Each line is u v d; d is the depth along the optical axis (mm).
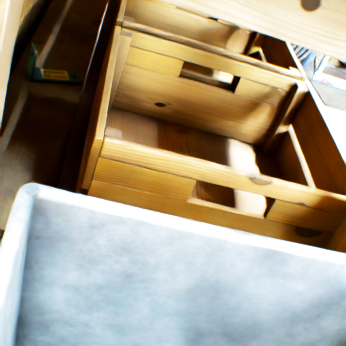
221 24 1382
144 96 1045
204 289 595
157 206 726
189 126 1092
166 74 1015
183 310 618
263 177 702
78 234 540
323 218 748
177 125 1089
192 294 600
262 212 943
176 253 559
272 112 1074
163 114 1072
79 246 550
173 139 1041
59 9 1419
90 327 636
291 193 716
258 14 477
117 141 659
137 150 665
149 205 724
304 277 589
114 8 1551
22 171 841
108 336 647
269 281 591
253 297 607
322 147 907
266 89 1039
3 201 774
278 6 472
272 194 717
